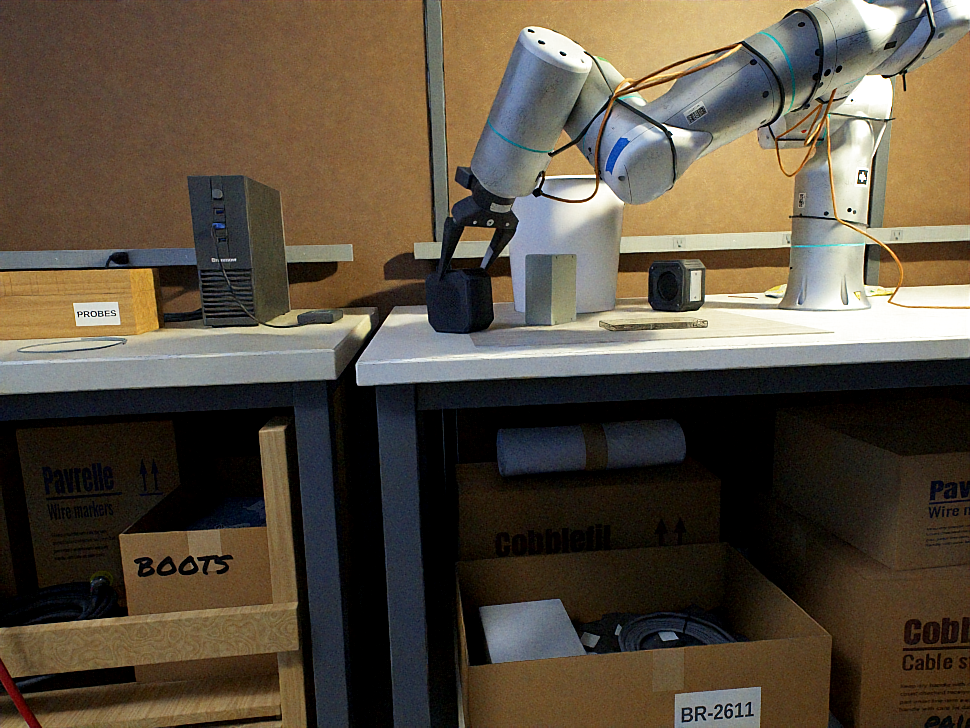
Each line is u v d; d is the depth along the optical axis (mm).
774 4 1696
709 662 1013
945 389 1918
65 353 925
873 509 1120
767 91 768
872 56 779
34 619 1213
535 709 994
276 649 971
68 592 1250
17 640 933
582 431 1386
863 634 1080
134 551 1033
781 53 761
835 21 758
